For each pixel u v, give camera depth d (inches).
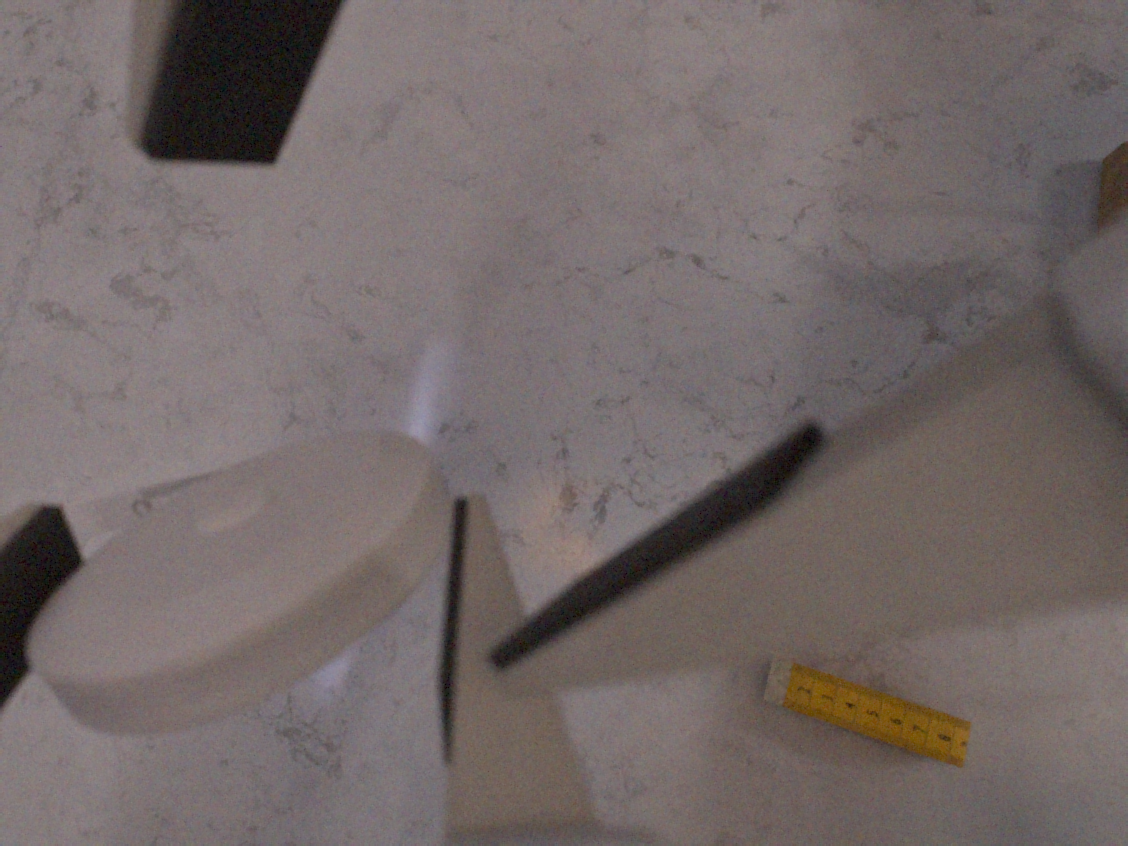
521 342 13.77
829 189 14.45
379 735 11.94
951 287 13.77
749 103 15.07
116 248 14.65
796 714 11.80
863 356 13.45
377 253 14.40
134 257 14.58
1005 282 13.76
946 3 15.61
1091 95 14.85
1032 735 11.58
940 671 11.90
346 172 14.95
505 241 14.37
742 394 13.33
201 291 14.31
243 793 11.76
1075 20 15.38
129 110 2.65
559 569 12.58
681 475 12.96
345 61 15.73
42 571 3.45
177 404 13.67
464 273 14.21
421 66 15.62
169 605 2.80
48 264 14.61
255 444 13.40
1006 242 13.99
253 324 14.07
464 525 3.59
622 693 11.99
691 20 15.71
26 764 11.99
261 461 4.12
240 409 13.60
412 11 16.05
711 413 13.25
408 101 15.38
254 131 2.90
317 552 2.93
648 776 11.63
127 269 14.51
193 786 11.81
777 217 14.31
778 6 15.74
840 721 10.94
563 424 13.30
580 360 13.63
